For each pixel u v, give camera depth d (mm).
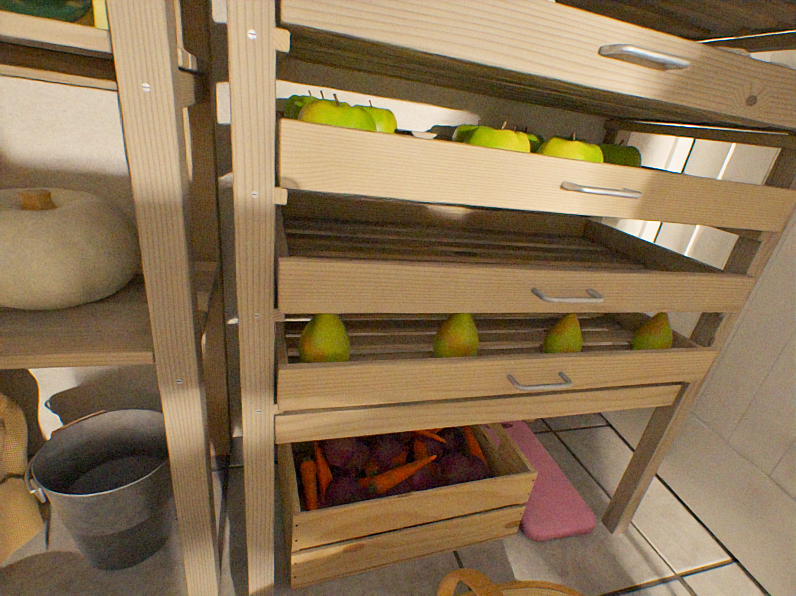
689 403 823
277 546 840
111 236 558
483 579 562
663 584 886
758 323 929
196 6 640
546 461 1125
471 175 463
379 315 794
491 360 597
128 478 854
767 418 906
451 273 511
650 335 768
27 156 712
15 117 685
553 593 704
